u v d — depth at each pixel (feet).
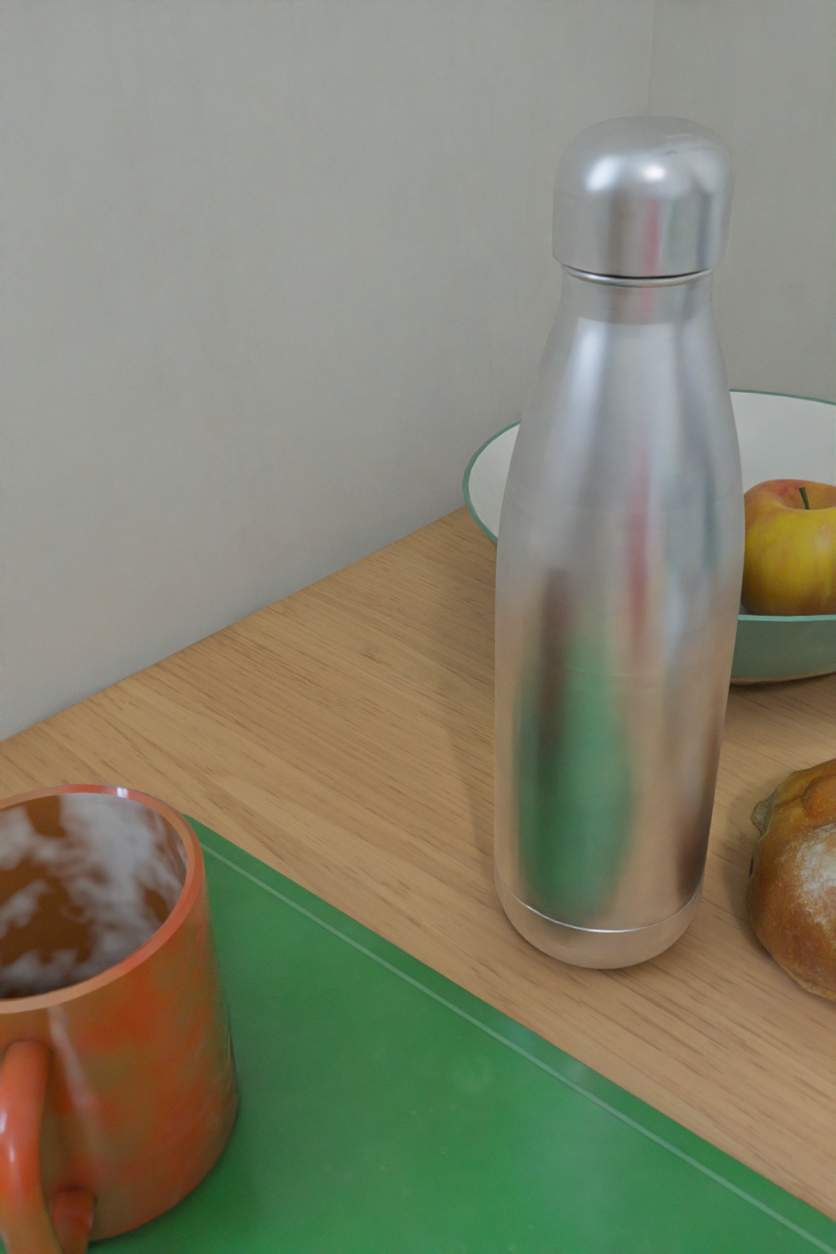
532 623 1.066
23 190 1.475
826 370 2.341
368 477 2.138
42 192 1.495
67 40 1.451
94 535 1.735
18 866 1.079
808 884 1.202
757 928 1.277
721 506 1.006
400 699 1.745
